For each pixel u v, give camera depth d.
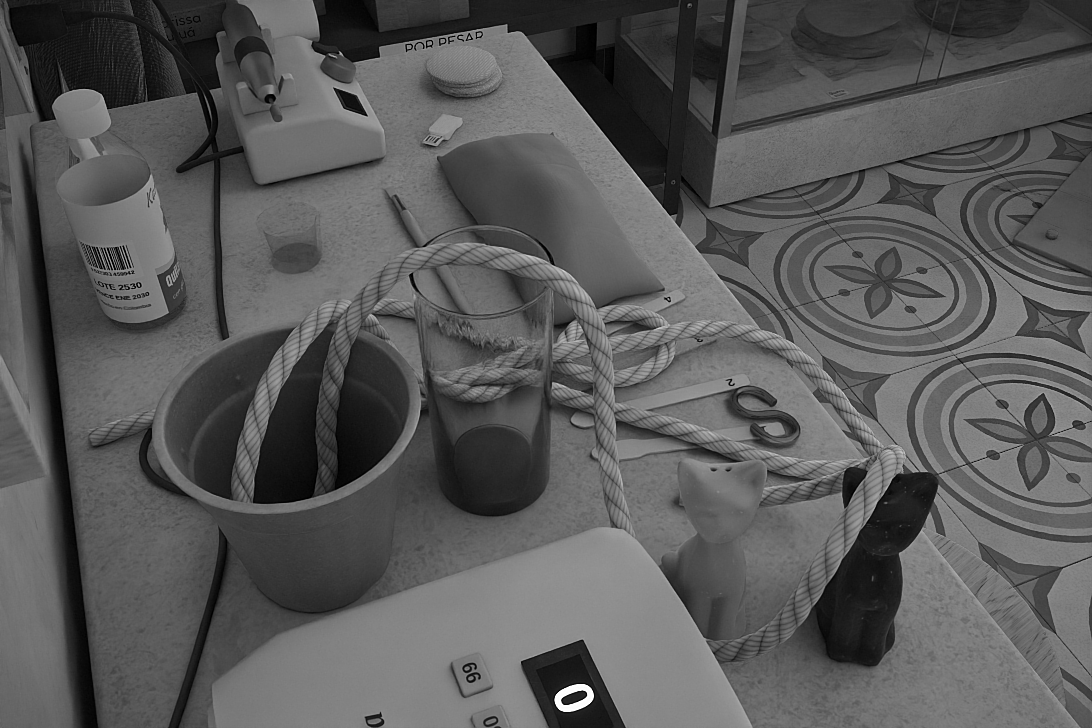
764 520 0.586
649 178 1.971
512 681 0.414
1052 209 2.044
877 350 1.787
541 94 0.899
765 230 2.017
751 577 0.559
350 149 0.805
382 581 0.557
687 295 0.718
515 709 0.405
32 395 0.630
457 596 0.453
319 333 0.519
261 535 0.479
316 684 0.417
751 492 0.470
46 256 0.748
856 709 0.507
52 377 0.715
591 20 1.710
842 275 1.924
